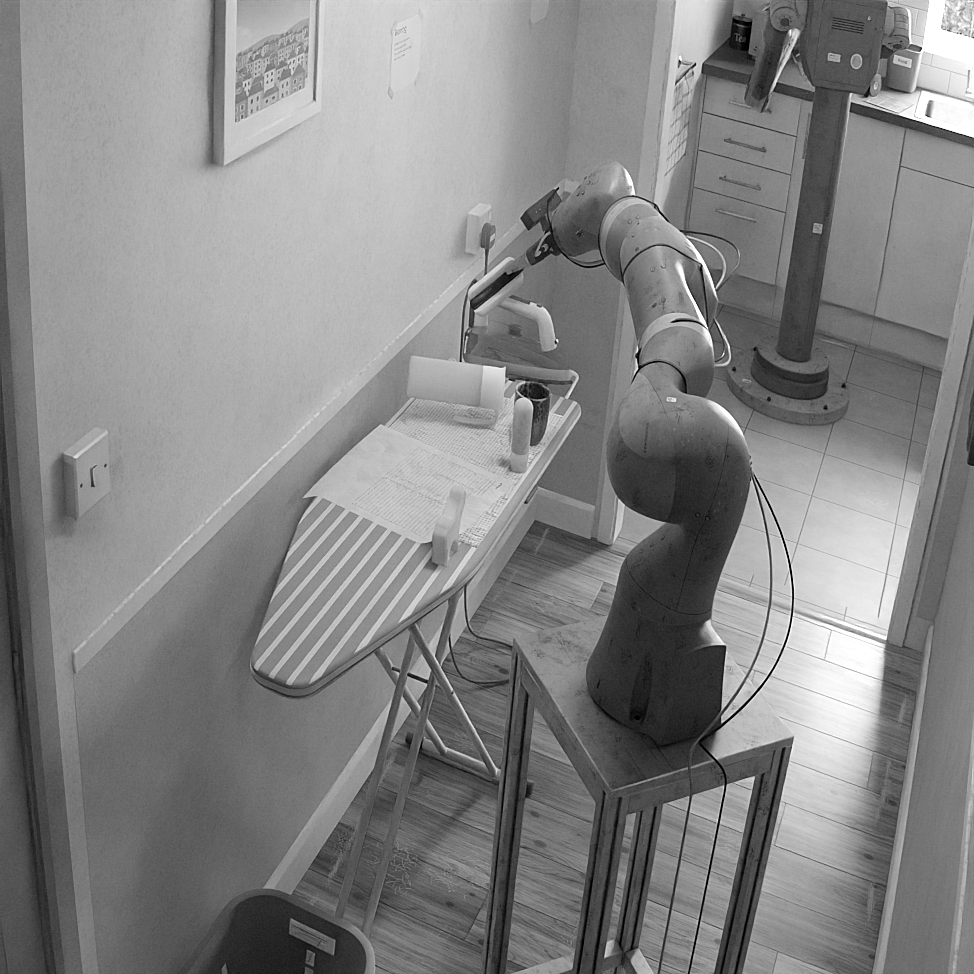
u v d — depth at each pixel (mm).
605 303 4128
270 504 2591
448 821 3316
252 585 2588
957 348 3698
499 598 4104
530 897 3137
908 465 5066
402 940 2994
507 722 2453
